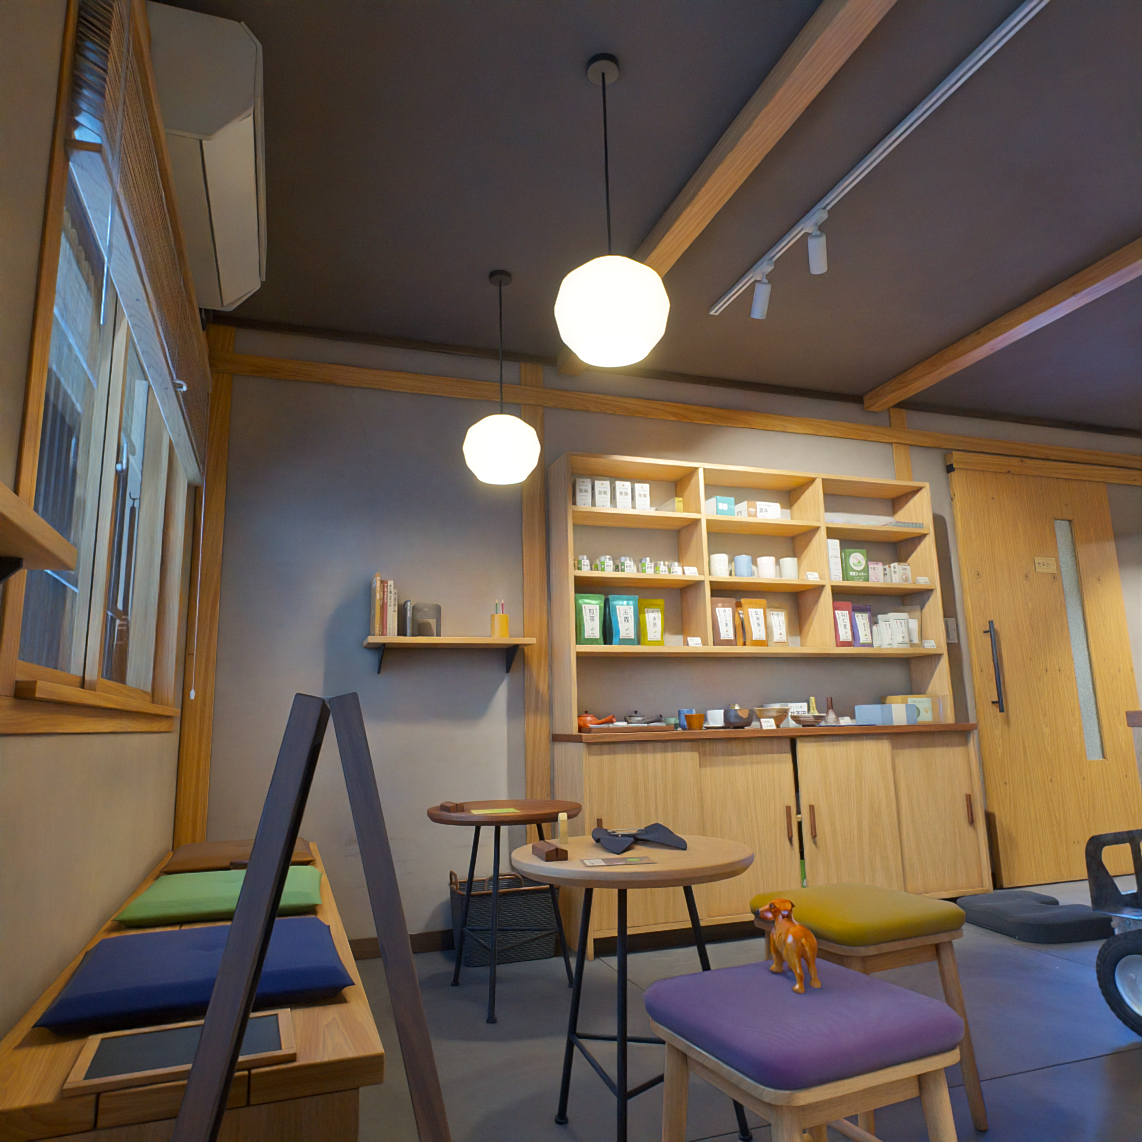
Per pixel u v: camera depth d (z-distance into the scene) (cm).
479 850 311.7
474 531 334.7
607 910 289.0
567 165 235.8
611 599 328.3
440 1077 192.3
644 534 358.4
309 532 313.4
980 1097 162.7
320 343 328.6
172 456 272.2
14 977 111.3
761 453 387.6
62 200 116.0
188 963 120.9
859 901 173.4
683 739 308.9
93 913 159.2
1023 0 184.7
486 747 319.8
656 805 302.1
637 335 179.6
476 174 238.7
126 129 133.5
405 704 312.9
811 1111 101.8
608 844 164.2
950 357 357.2
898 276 299.8
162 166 169.5
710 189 236.1
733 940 304.8
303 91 206.0
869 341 351.4
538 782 323.2
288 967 118.8
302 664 303.6
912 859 335.7
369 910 295.3
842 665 378.8
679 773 307.4
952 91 208.7
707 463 376.9
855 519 396.9
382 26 187.5
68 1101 88.5
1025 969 262.2
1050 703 410.4
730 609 343.5
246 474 309.9
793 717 338.2
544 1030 220.1
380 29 188.3
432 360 342.8
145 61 143.0
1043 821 395.2
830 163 237.6
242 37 177.8
